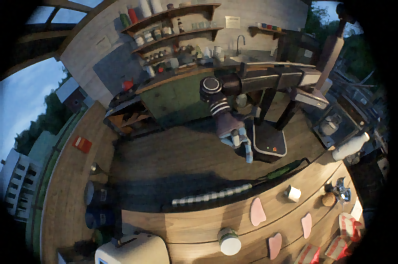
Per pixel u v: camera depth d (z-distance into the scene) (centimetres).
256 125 107.8
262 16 58.3
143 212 28.1
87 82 101.0
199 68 93.7
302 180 20.7
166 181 116.1
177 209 65.1
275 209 19.5
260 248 13.2
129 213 28.0
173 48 102.1
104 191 91.2
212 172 111.7
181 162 128.4
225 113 23.9
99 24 43.2
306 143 91.5
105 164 136.7
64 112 1546.0
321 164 19.3
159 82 93.4
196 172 116.1
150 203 100.6
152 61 109.0
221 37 96.9
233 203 25.4
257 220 19.3
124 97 112.5
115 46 79.0
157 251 14.7
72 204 50.2
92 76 97.9
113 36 66.3
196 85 107.1
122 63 103.1
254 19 65.9
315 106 33.0
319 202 12.4
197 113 146.2
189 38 96.7
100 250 7.1
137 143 168.1
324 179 15.6
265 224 17.8
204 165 119.3
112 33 62.3
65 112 1571.2
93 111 127.2
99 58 81.7
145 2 38.7
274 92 65.1
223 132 22.8
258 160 105.0
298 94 36.6
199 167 119.2
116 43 76.1
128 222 25.5
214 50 114.6
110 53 83.4
